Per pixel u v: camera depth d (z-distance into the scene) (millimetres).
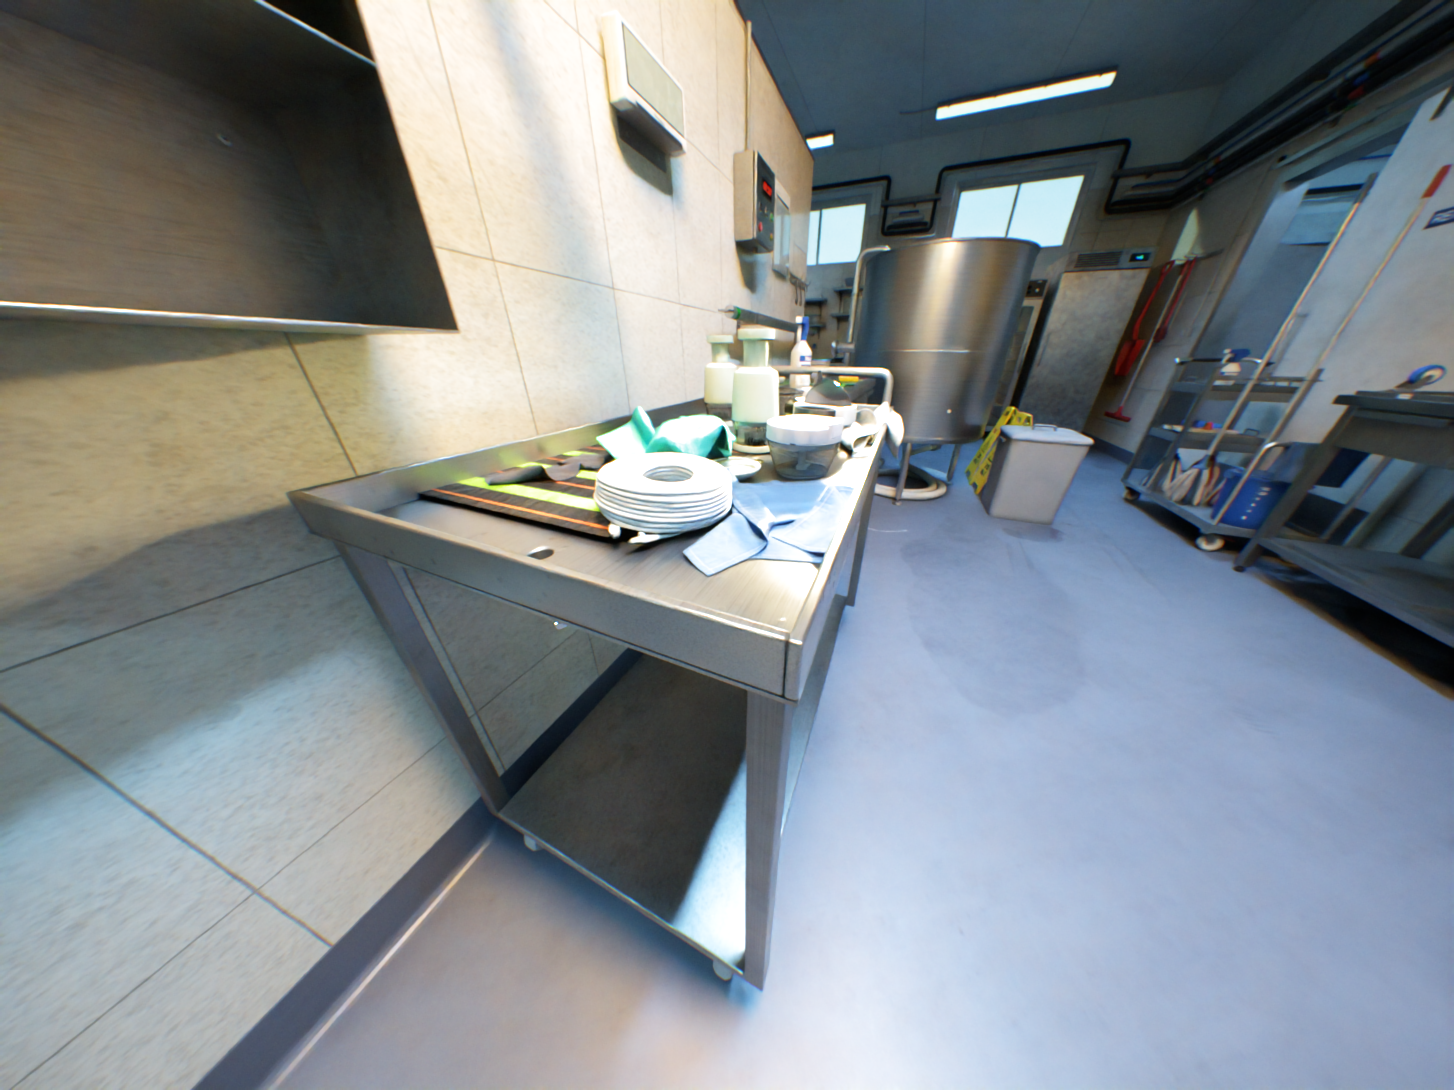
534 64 608
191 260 357
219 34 287
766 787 294
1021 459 2226
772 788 292
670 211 977
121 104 314
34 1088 359
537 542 408
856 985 612
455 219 547
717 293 1272
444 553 321
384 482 482
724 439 638
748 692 253
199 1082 461
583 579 258
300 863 514
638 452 665
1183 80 3384
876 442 638
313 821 519
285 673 467
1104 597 1625
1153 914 695
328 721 515
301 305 425
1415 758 976
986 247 1898
